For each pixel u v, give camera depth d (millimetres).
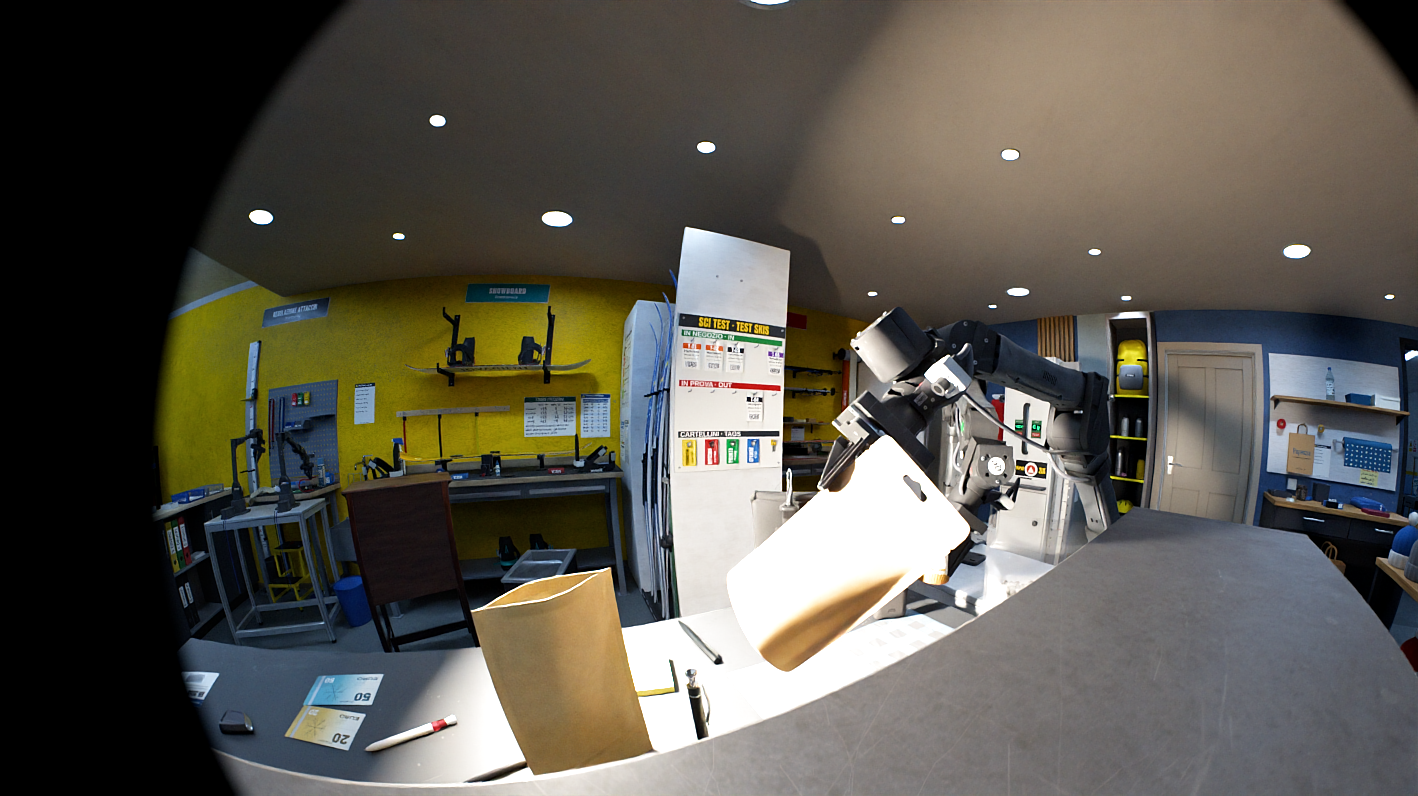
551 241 1729
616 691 275
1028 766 78
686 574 1496
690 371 1406
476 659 354
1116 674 112
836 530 329
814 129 1126
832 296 3323
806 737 95
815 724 101
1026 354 461
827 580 308
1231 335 2005
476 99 495
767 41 662
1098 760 74
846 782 78
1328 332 1257
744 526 1644
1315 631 88
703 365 1435
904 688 119
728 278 1457
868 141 1198
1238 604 140
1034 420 2006
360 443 1378
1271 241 968
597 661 257
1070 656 129
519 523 2327
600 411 2667
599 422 2673
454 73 330
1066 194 1347
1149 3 249
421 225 1008
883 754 88
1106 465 524
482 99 511
